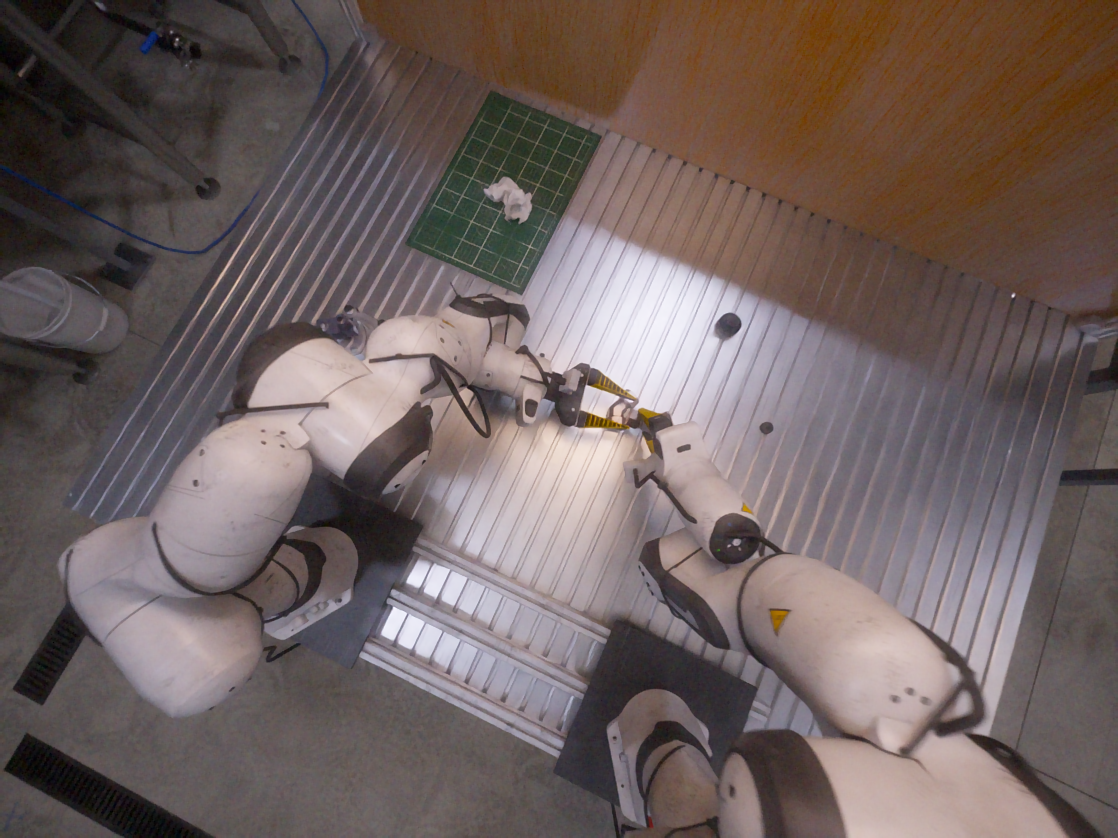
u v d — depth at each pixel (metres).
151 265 1.897
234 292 0.967
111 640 0.450
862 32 0.660
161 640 0.452
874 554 0.874
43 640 1.658
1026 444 0.910
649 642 0.813
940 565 0.872
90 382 1.809
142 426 0.911
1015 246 0.865
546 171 1.004
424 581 0.875
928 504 0.893
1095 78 0.600
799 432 0.913
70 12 1.833
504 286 0.959
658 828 0.490
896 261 0.974
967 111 0.695
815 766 0.248
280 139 1.996
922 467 0.902
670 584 0.530
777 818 0.232
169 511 0.383
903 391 0.933
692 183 1.005
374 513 0.849
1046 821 0.238
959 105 0.692
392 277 0.965
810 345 0.943
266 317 0.949
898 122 0.751
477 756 1.598
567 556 0.884
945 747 0.267
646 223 0.987
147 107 2.020
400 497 0.890
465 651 0.844
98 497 0.888
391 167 1.008
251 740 1.605
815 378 0.931
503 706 0.817
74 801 1.576
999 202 0.801
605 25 0.811
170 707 0.448
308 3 2.113
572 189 0.997
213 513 0.377
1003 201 0.797
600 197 0.997
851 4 0.636
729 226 0.987
